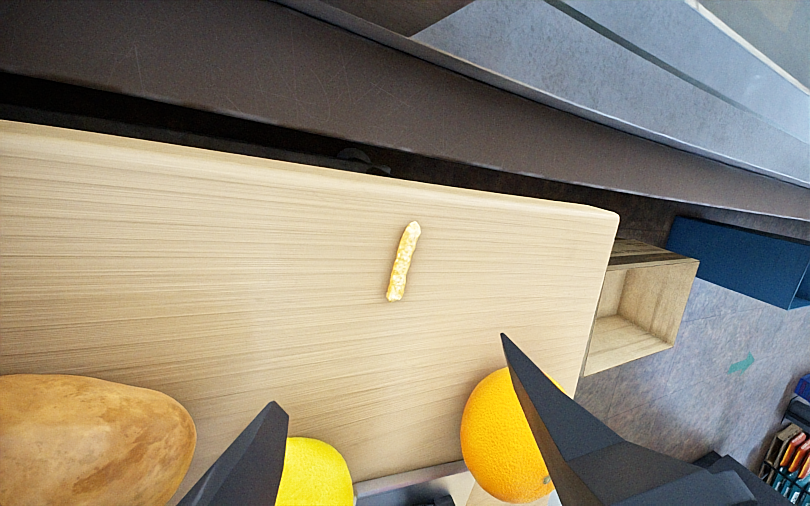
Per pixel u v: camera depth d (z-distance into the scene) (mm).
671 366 2443
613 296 1326
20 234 119
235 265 151
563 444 89
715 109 409
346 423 204
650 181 436
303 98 219
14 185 115
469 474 263
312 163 673
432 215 192
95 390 118
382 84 239
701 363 2722
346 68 226
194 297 148
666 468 72
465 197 202
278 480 115
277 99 213
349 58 225
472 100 276
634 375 2185
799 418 4692
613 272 1277
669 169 450
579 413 97
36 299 125
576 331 301
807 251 1424
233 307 156
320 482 161
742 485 68
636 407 2338
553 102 303
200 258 145
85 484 105
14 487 95
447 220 198
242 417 172
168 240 138
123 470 113
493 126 293
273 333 167
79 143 122
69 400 112
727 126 434
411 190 183
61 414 108
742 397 3571
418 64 248
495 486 202
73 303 130
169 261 140
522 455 197
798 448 4759
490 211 212
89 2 168
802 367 4540
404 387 218
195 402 160
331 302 177
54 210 121
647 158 419
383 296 191
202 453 168
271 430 116
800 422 4741
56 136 122
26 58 163
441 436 250
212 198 141
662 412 2601
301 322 172
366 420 211
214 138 593
